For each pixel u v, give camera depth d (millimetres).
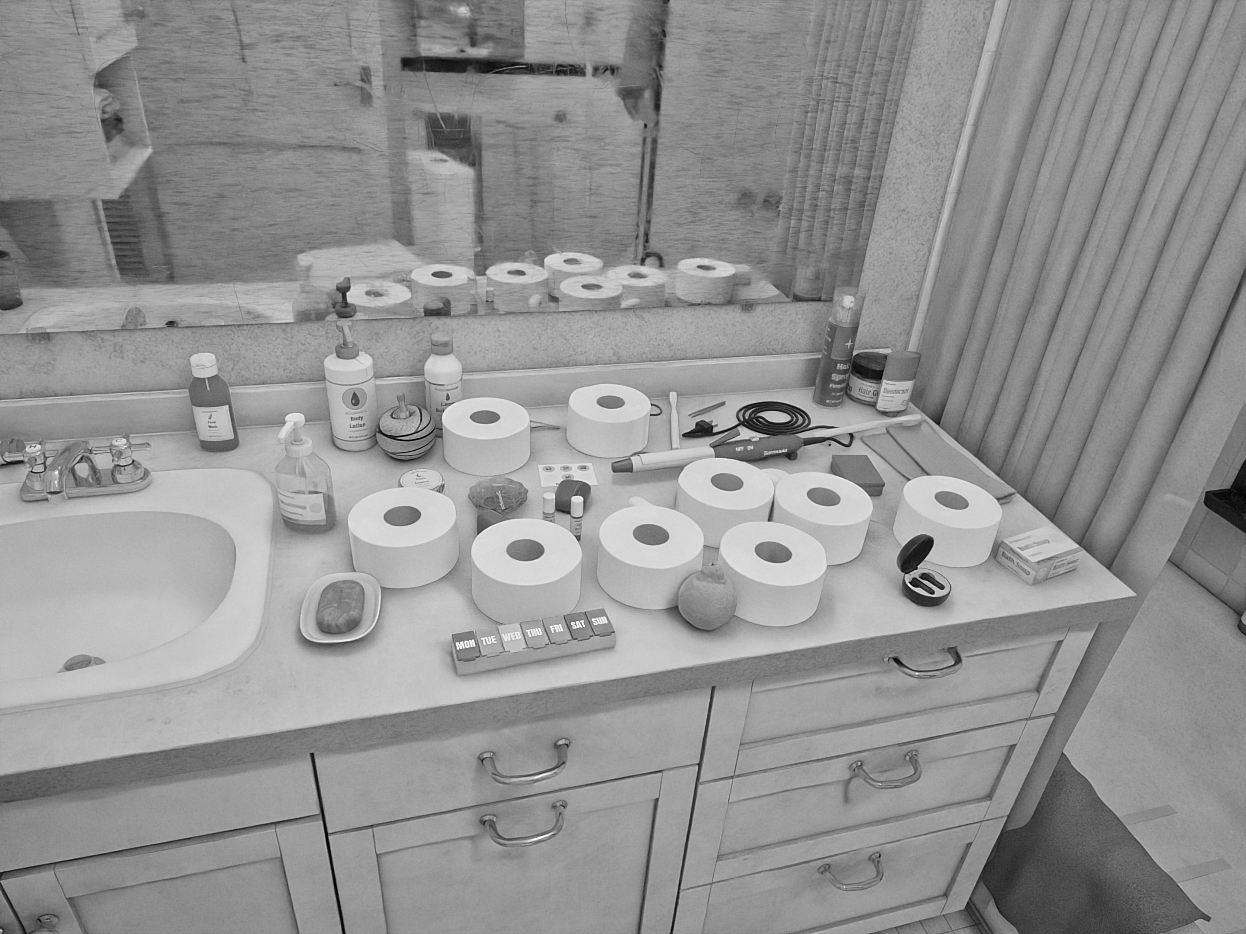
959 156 1474
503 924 1210
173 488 1203
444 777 1007
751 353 1579
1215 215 1036
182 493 1194
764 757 1157
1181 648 1941
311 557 1109
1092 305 1227
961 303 1497
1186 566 2017
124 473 1175
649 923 1298
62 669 1080
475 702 923
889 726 1198
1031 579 1154
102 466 1254
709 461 1252
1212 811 1827
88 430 1308
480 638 967
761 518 1180
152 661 927
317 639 960
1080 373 1255
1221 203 1028
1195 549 1991
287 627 998
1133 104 1140
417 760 980
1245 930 1606
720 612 1010
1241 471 1857
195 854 963
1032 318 1337
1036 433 1355
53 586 1173
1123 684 2052
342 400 1284
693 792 1155
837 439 1470
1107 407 1214
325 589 1020
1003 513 1306
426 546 1049
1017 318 1375
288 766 931
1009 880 1500
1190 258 1071
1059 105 1255
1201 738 1902
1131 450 1185
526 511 1228
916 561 1141
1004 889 1511
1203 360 1080
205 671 925
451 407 1340
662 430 1457
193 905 1017
